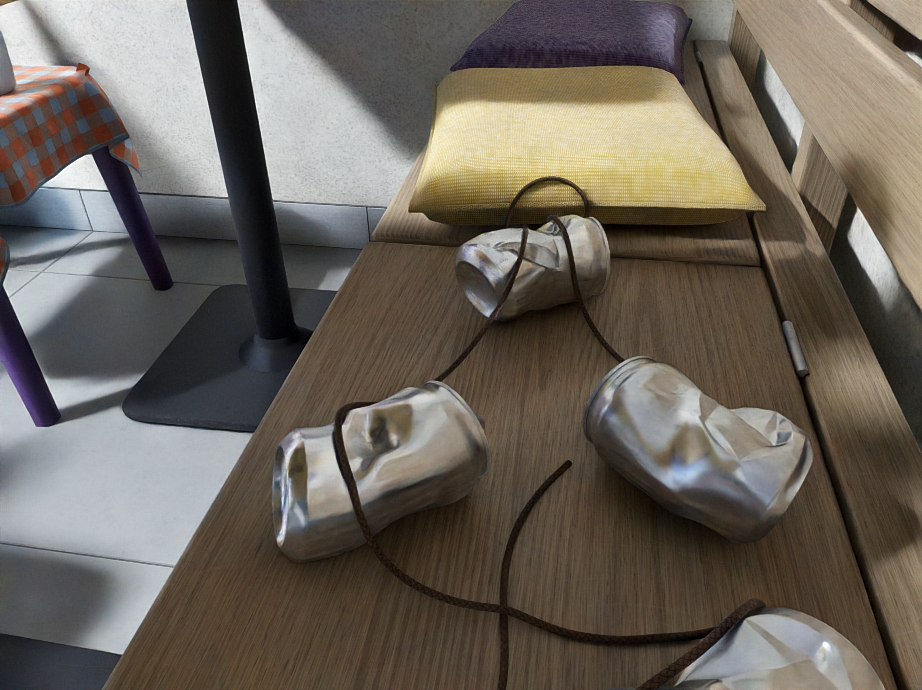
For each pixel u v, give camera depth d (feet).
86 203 5.446
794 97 2.318
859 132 1.728
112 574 3.023
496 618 1.143
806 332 1.759
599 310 1.851
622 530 1.280
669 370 1.299
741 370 1.642
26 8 4.699
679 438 1.215
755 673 0.848
